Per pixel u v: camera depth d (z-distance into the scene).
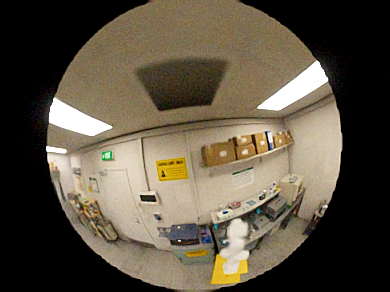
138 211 0.974
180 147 1.165
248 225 0.328
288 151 1.284
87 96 0.204
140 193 0.978
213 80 0.457
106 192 0.949
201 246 0.562
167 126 1.147
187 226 0.866
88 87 0.161
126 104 0.495
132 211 0.962
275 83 0.395
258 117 1.285
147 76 0.332
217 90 0.558
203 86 0.511
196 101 0.693
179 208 1.045
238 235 0.296
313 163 0.528
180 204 1.056
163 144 1.155
